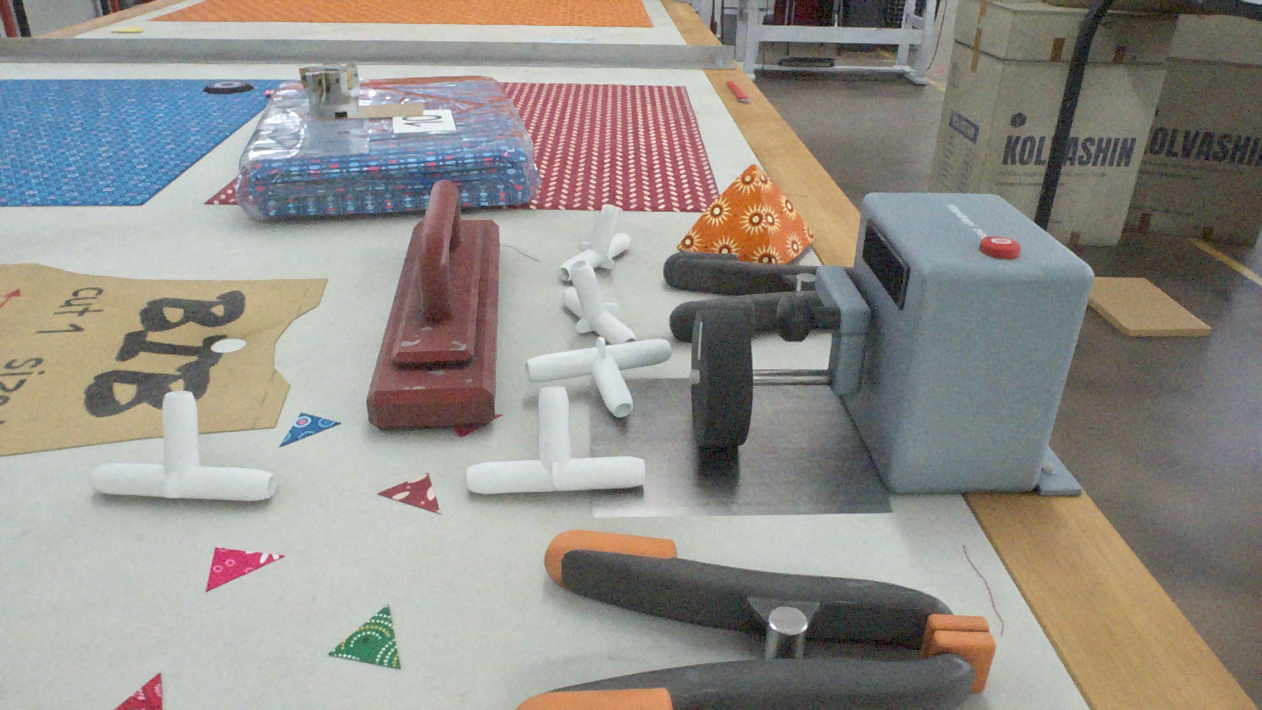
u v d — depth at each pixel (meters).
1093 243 3.280
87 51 1.258
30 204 0.714
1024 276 0.355
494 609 0.335
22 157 0.828
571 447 0.431
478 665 0.311
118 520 0.374
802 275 0.564
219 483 0.380
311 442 0.429
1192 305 2.841
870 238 0.417
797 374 0.424
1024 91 3.007
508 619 0.331
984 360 0.371
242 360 0.497
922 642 0.312
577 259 0.604
